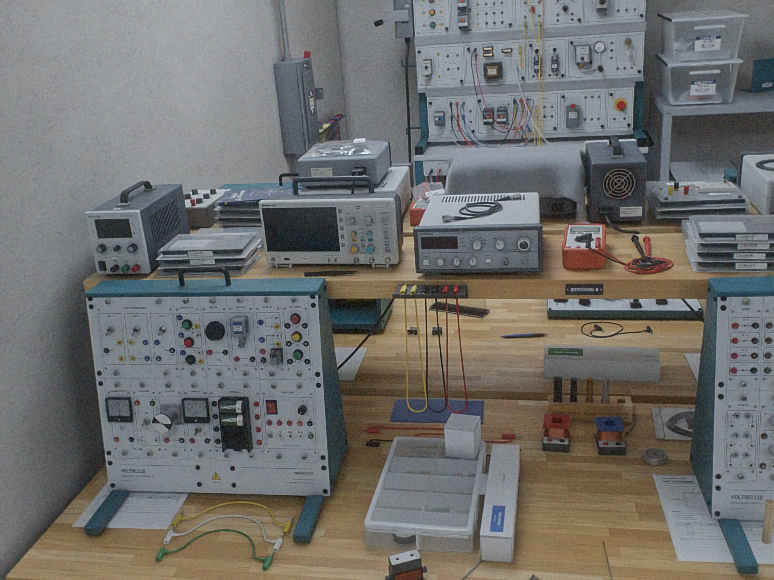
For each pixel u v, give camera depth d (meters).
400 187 2.129
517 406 2.107
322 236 1.830
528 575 1.525
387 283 1.760
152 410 1.798
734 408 1.563
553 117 3.866
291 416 1.749
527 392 2.175
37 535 1.796
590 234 1.779
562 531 1.635
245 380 1.748
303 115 3.374
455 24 3.795
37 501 1.796
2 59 1.686
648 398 2.118
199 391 1.770
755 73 3.743
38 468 1.799
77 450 1.945
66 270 1.901
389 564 1.519
